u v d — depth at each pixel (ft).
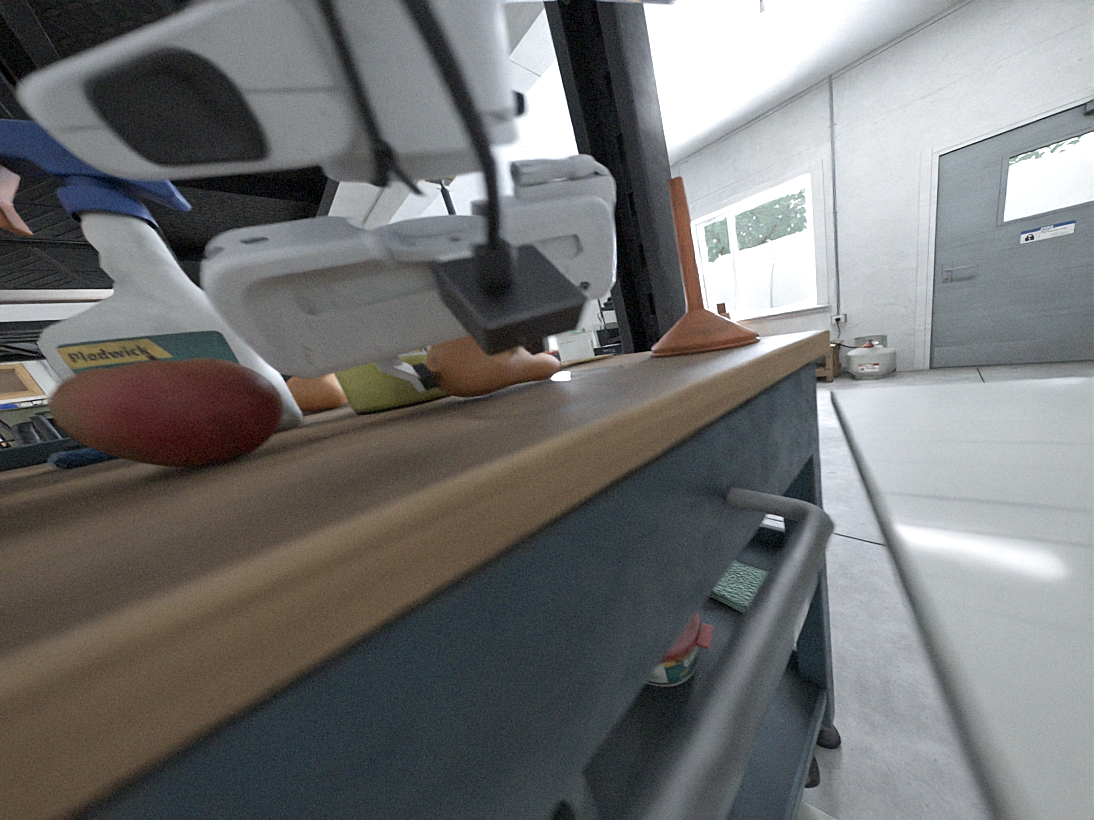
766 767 1.347
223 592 0.170
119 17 1.887
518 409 0.553
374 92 0.286
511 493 0.285
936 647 0.172
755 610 0.368
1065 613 0.174
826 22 6.641
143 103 0.252
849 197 8.816
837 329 10.083
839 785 1.574
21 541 0.294
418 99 0.299
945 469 0.328
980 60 6.792
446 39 0.192
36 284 4.391
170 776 0.169
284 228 0.442
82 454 0.802
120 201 0.680
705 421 0.528
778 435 0.832
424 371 0.698
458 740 0.274
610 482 0.377
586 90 2.073
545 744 0.338
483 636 0.286
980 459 0.335
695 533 0.546
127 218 0.693
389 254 0.453
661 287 2.026
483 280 0.348
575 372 1.069
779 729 1.462
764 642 0.331
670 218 2.007
